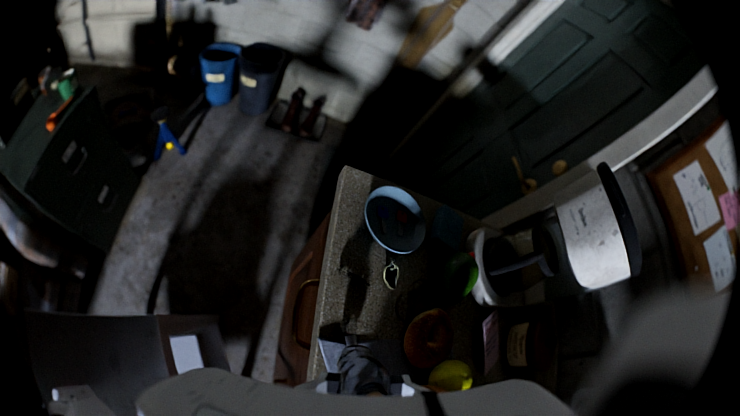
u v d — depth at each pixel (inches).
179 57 39.22
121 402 5.19
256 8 35.69
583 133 19.15
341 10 38.17
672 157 6.24
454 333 14.15
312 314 16.53
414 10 36.59
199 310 32.81
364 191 15.60
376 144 72.18
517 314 18.36
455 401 3.23
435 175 50.04
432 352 11.44
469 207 37.99
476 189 37.07
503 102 34.17
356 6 32.32
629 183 11.71
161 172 37.80
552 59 23.34
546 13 22.17
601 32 12.94
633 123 11.71
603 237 7.56
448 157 47.36
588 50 16.27
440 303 14.67
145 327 9.01
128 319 8.46
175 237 35.39
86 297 19.19
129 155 32.93
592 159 15.81
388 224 15.18
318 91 59.76
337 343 10.57
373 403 3.39
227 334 33.61
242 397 2.93
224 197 43.73
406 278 14.27
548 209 21.29
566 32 19.50
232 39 42.48
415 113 63.44
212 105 50.12
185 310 31.37
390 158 69.69
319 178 56.74
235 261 40.03
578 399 9.11
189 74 41.29
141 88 36.25
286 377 20.14
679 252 5.24
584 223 8.86
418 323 12.19
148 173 35.95
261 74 43.31
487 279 15.55
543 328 14.08
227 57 45.28
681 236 5.29
